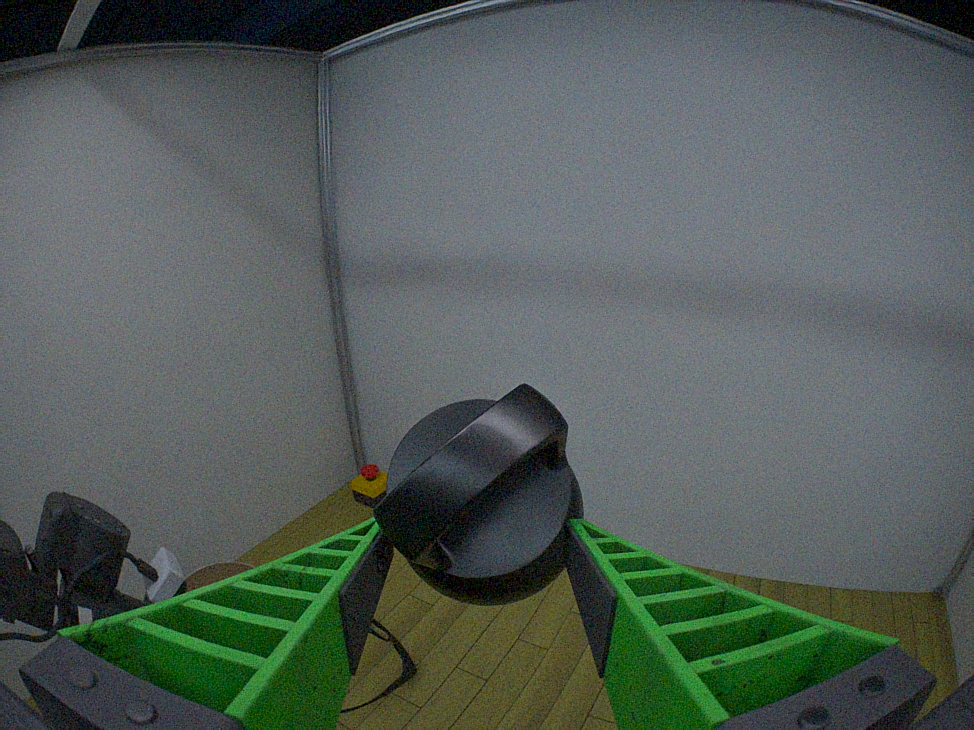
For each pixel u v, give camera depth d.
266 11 2.513
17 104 0.276
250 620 0.059
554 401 0.789
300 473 0.942
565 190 0.661
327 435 1.003
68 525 0.199
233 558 0.791
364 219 0.867
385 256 0.870
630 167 0.601
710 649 0.060
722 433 0.655
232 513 0.789
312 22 2.493
